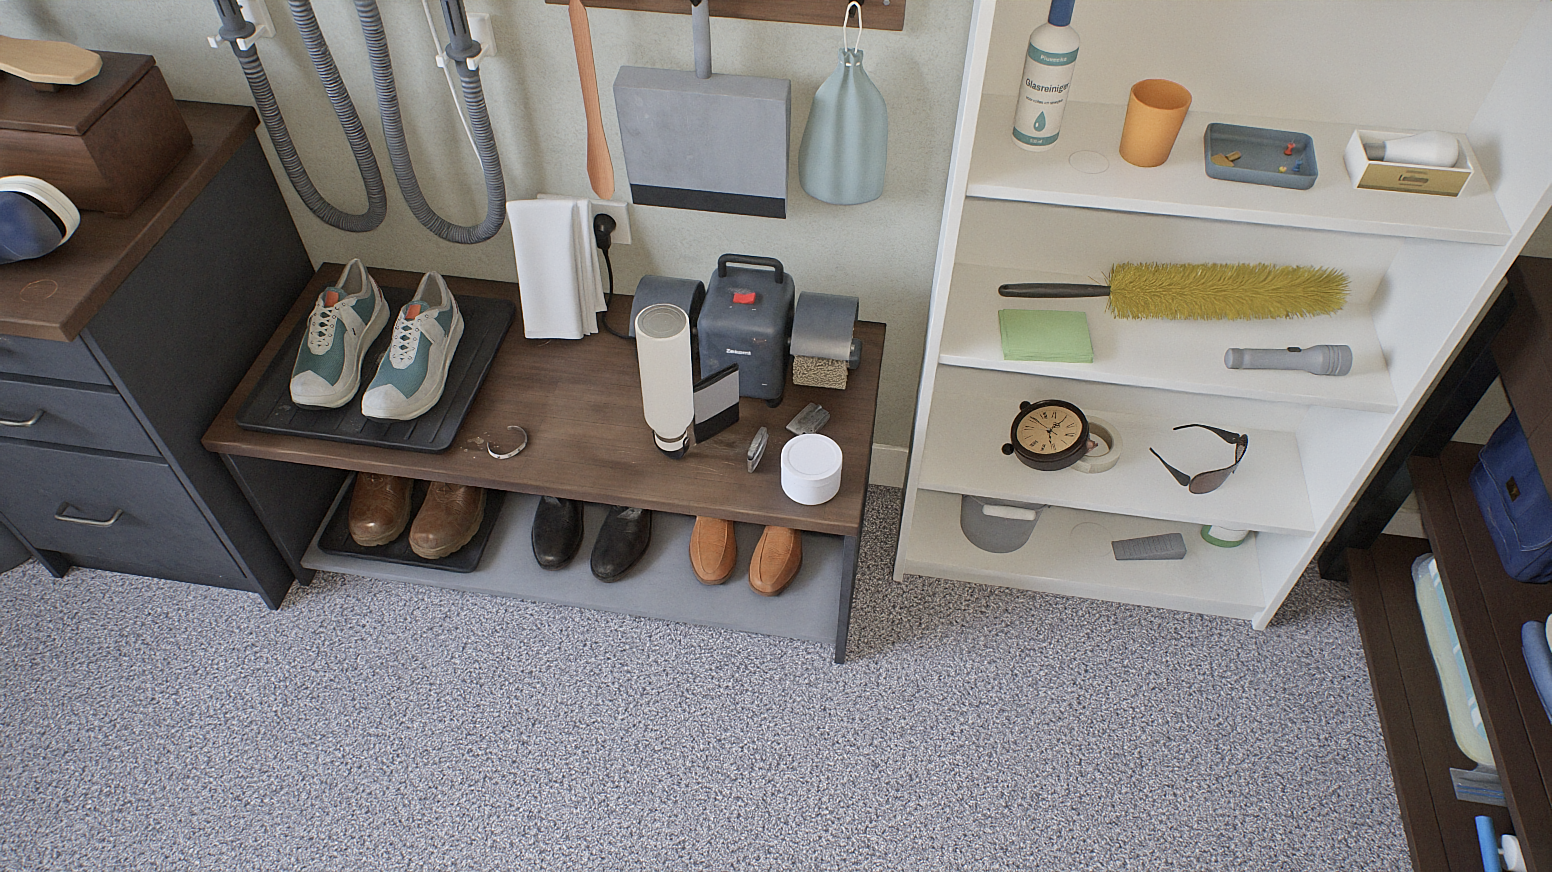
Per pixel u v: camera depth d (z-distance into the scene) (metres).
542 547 1.925
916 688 1.855
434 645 1.916
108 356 1.466
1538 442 1.383
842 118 1.477
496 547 1.975
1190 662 1.885
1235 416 1.836
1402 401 1.469
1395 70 1.341
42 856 1.672
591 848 1.675
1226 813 1.706
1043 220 1.598
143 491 1.716
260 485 1.803
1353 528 1.885
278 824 1.703
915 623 1.941
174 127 1.574
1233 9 1.317
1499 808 1.598
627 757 1.774
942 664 1.885
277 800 1.729
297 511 1.927
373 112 1.678
